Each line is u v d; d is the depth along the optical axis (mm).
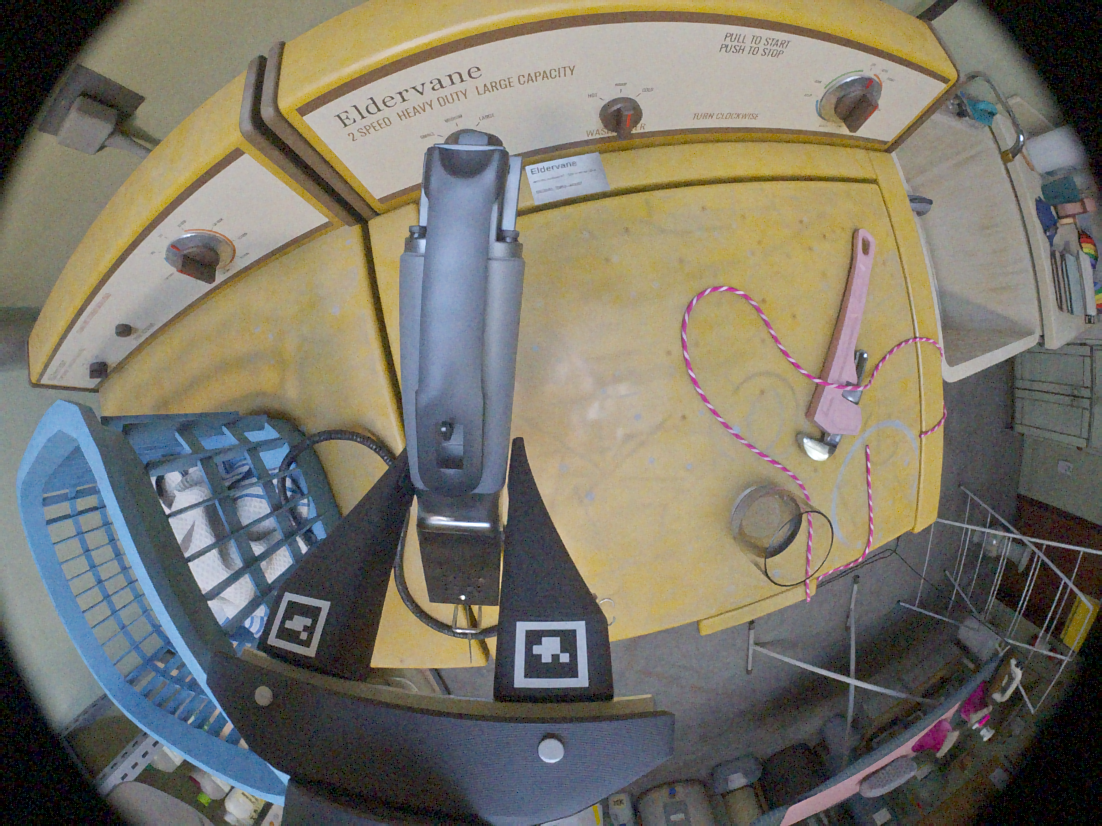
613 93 236
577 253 326
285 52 150
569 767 55
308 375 352
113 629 379
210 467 204
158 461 152
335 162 238
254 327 346
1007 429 1165
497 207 95
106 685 172
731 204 312
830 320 323
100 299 209
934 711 501
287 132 181
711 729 1493
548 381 342
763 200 309
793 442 342
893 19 117
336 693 64
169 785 262
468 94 213
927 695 1241
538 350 339
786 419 339
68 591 184
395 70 171
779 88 220
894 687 1432
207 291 323
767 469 347
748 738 1512
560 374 341
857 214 303
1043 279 307
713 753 1532
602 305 331
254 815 374
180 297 303
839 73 183
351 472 364
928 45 117
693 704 1460
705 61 198
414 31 150
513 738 60
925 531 1301
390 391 354
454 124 241
